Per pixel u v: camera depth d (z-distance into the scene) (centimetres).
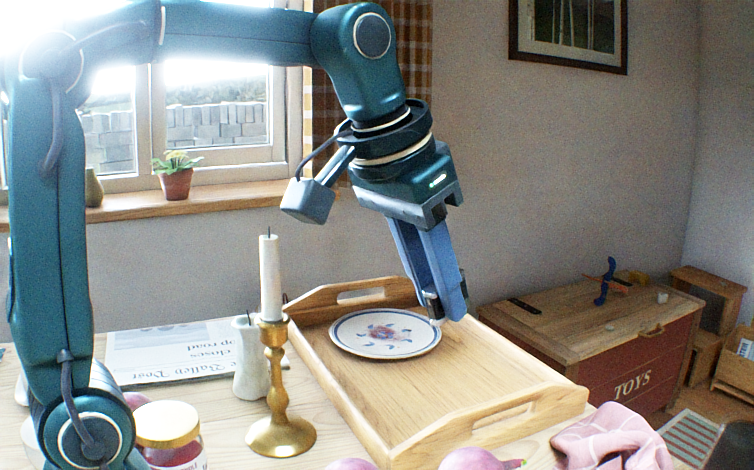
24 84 23.2
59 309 26.7
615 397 156.0
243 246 138.5
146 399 57.9
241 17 31.7
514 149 169.7
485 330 85.8
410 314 94.5
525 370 76.4
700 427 165.3
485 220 171.0
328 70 35.3
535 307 171.8
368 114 35.3
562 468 54.6
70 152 25.6
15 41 22.8
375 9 32.9
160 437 46.2
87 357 28.5
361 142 35.2
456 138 159.0
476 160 164.1
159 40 28.8
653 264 223.2
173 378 73.5
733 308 195.7
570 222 189.4
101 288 124.1
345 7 32.5
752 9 177.1
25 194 24.4
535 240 183.2
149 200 129.9
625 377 155.7
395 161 36.0
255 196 135.0
